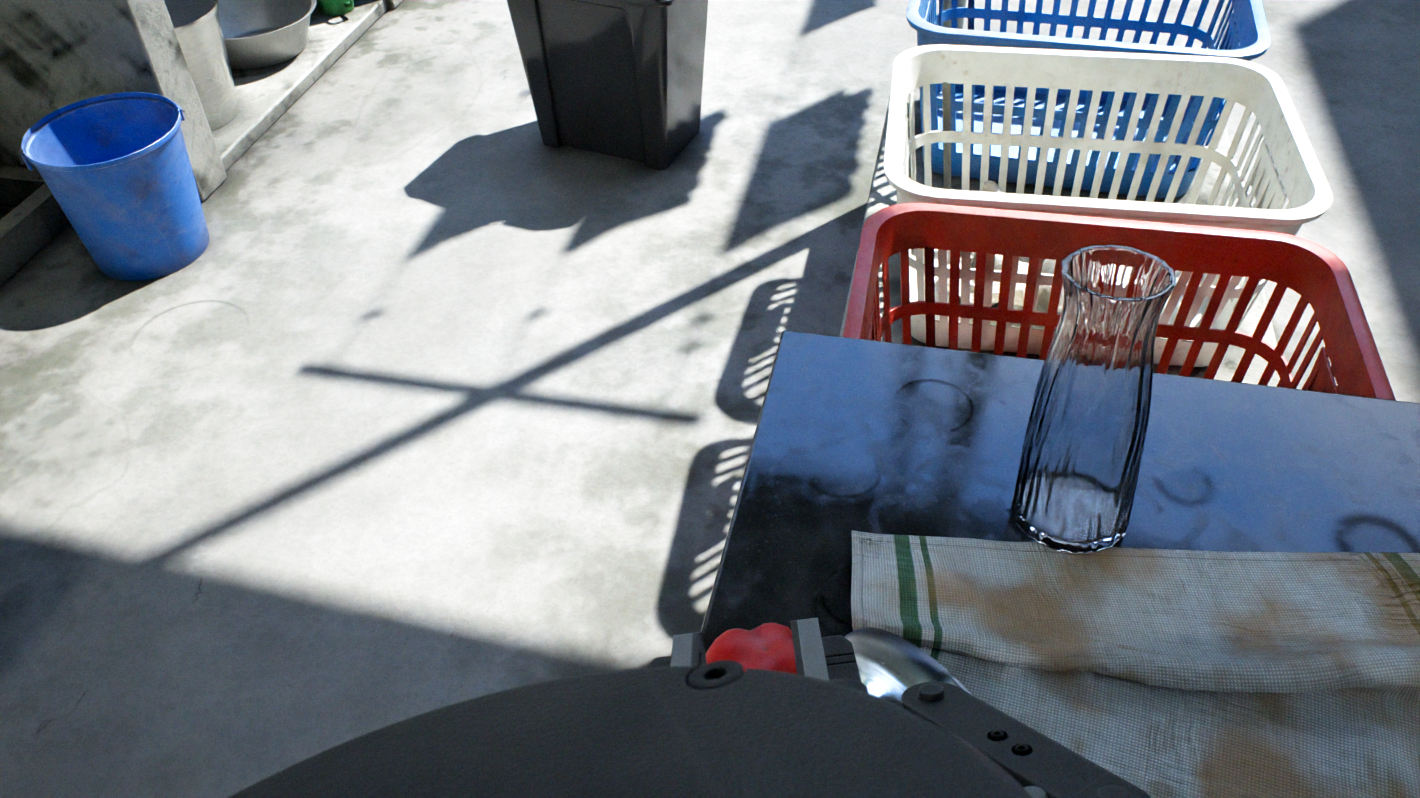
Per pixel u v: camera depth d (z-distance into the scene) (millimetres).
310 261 2370
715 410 1997
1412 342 2079
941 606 756
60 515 1856
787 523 826
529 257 2358
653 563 1746
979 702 220
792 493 847
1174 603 762
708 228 2418
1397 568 778
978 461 867
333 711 1568
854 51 3016
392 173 2622
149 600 1721
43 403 2062
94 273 2360
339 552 1780
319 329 2199
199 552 1788
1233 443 873
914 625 737
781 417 909
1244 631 744
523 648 1636
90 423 2018
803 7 3231
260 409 2033
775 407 918
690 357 2106
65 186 2164
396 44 3128
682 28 2426
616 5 2347
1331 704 701
